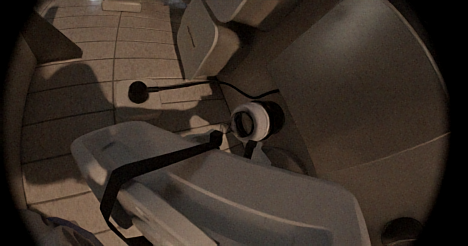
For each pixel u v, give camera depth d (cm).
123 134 8.9
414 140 5.2
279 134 24.1
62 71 14.1
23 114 8.0
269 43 21.7
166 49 30.5
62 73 14.1
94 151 5.7
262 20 17.8
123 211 5.4
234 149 31.0
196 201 5.2
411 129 5.5
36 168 8.1
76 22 16.9
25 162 7.0
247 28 24.7
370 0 5.5
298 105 15.3
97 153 5.7
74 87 15.4
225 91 34.8
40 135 9.8
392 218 8.0
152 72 26.1
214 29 17.3
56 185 9.7
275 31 20.1
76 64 16.2
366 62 8.1
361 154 9.8
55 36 10.1
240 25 26.0
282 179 6.6
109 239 11.5
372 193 11.3
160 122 23.6
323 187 5.9
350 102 10.3
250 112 18.4
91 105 16.8
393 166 9.2
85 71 17.2
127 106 18.8
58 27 13.6
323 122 13.1
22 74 6.9
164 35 31.9
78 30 17.1
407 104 5.6
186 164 7.1
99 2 21.9
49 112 11.6
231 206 5.1
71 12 16.0
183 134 25.4
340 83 10.8
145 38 27.9
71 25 16.0
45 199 7.7
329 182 6.4
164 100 25.6
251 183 6.2
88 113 16.2
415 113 5.0
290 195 5.5
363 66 8.5
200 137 12.2
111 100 19.3
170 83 27.8
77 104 15.2
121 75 21.7
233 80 31.6
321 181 6.5
